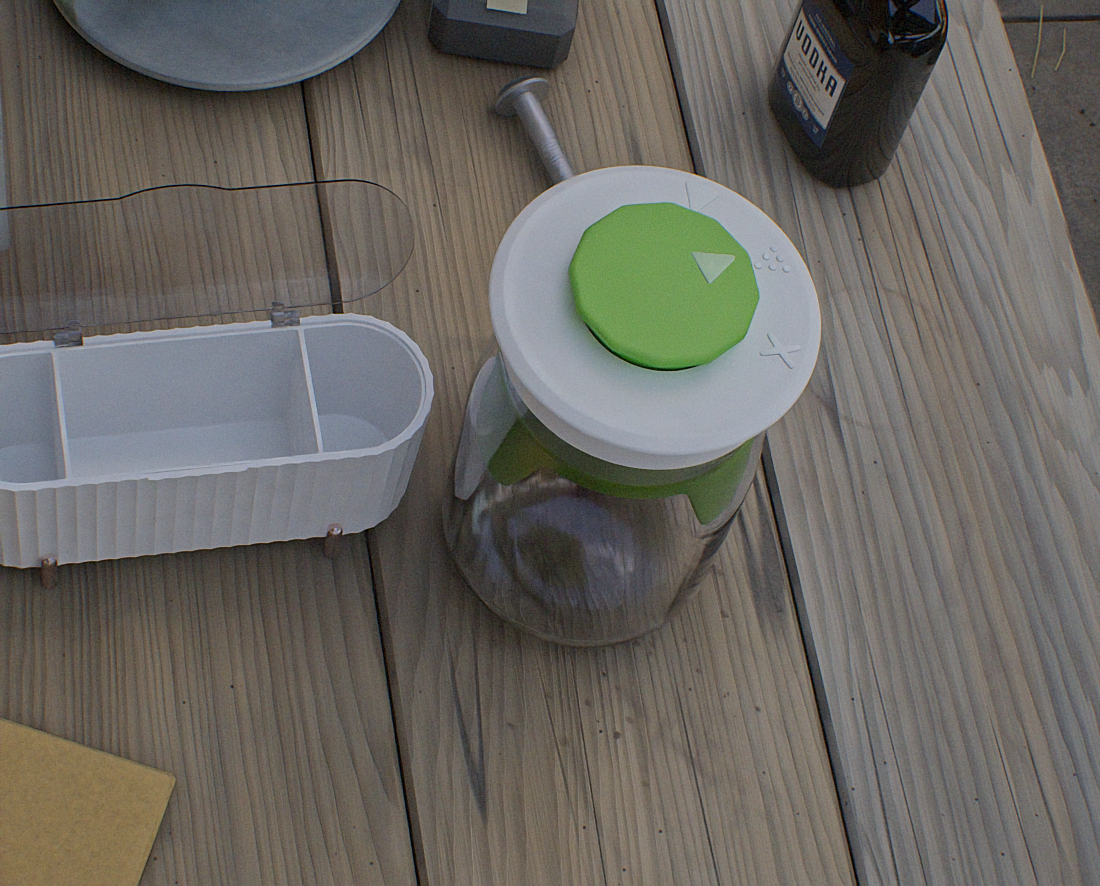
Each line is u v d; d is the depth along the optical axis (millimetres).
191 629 881
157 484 831
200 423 905
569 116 1015
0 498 822
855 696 907
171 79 976
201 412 898
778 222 1005
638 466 769
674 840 869
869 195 1018
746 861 870
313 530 890
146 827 837
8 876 821
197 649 878
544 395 752
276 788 857
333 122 996
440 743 874
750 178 1013
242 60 987
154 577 889
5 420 876
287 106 997
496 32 1000
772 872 869
